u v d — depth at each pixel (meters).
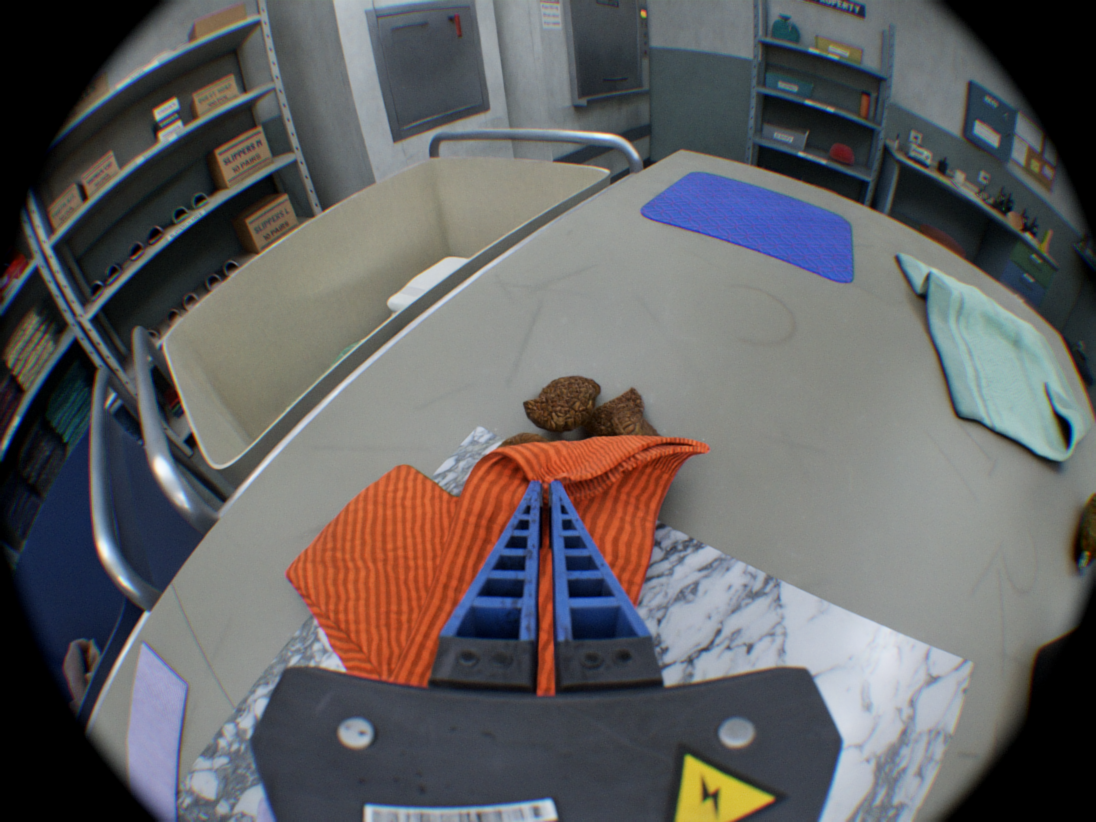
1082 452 0.138
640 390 0.251
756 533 0.184
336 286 0.774
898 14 0.776
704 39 1.863
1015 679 0.071
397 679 0.133
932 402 0.220
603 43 1.724
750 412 0.232
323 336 0.798
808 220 0.410
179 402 1.341
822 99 1.716
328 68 1.031
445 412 0.253
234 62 0.926
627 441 0.180
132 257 0.922
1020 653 0.081
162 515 0.378
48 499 0.263
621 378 0.258
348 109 1.171
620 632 0.085
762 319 0.288
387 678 0.135
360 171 1.424
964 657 0.105
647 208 0.425
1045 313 1.221
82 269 0.763
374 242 0.808
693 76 2.157
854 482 0.192
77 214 0.494
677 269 0.338
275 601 0.174
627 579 0.165
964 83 0.790
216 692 0.132
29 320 0.450
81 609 0.315
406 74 1.219
